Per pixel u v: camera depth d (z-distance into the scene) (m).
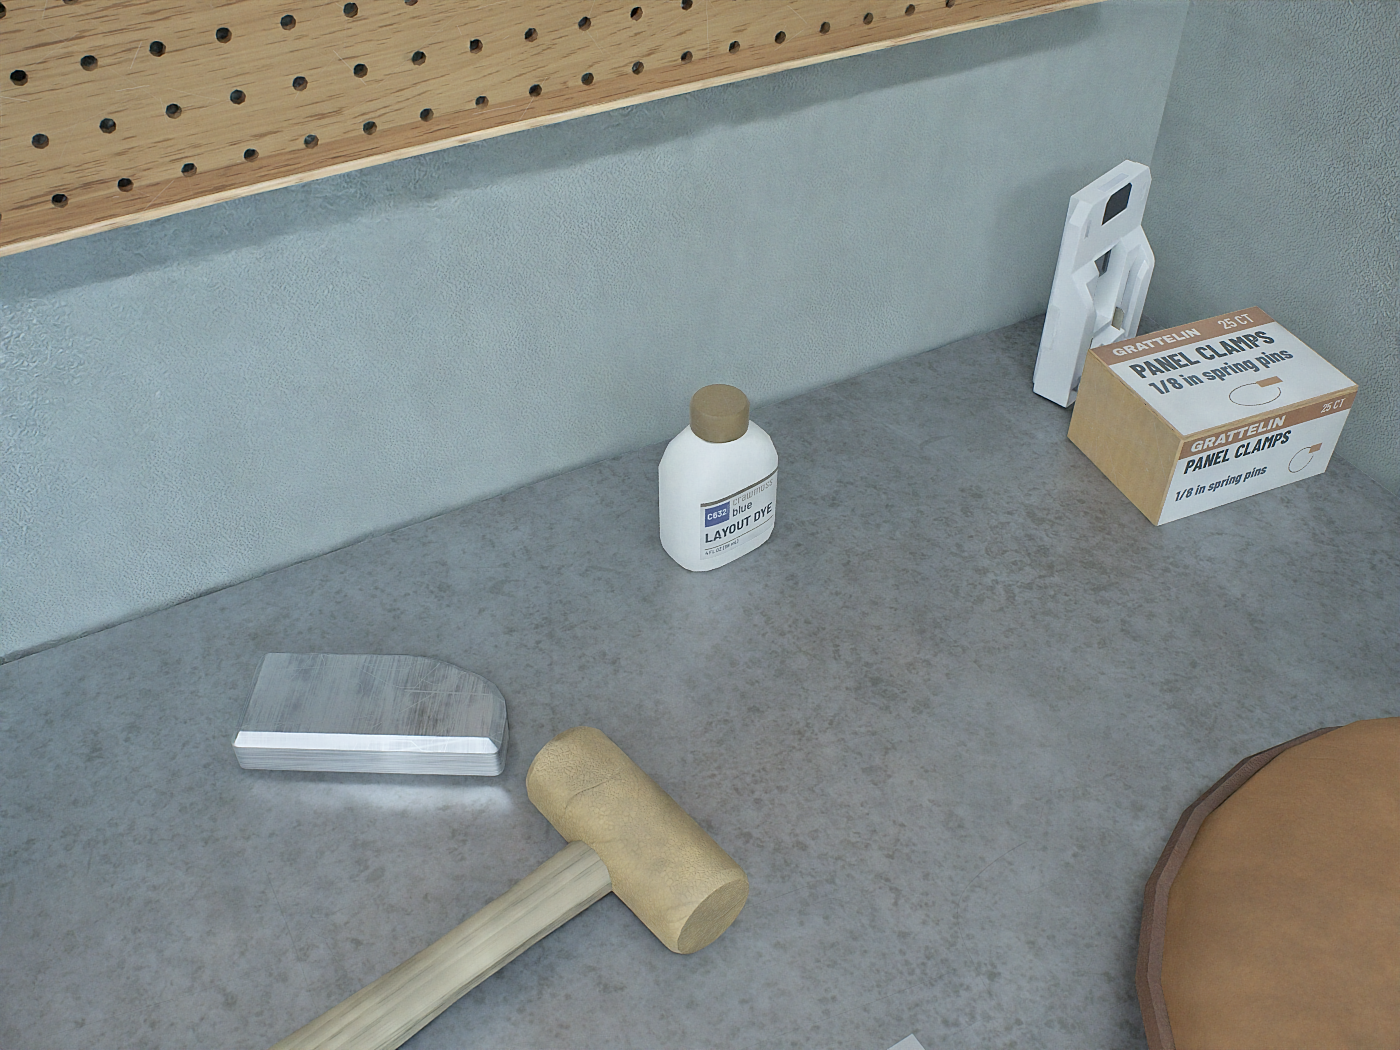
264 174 0.544
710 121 0.667
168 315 0.586
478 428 0.714
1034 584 0.685
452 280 0.649
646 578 0.686
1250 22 0.749
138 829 0.569
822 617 0.667
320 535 0.704
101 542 0.639
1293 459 0.731
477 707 0.588
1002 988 0.518
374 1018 0.478
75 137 0.498
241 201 0.571
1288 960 0.447
